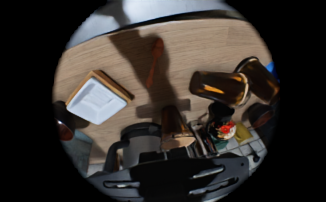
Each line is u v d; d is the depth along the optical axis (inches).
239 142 16.88
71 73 7.39
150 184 2.75
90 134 13.45
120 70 8.17
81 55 6.70
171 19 30.03
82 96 7.68
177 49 7.83
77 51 6.43
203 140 12.88
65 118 7.63
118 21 11.43
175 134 8.51
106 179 2.74
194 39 7.49
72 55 6.50
